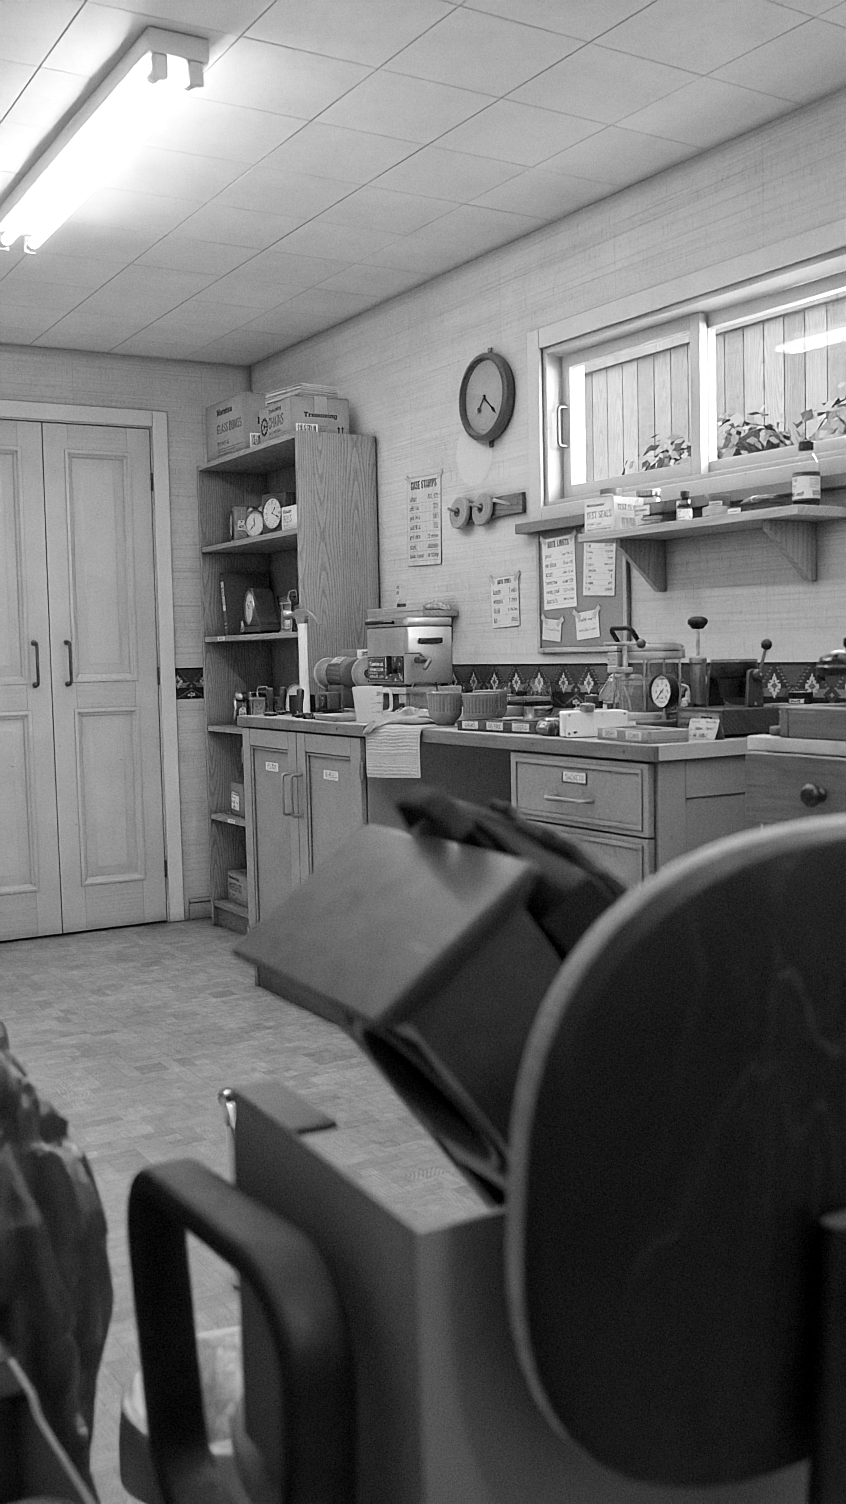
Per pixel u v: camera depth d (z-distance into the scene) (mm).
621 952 659
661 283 3302
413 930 783
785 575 3014
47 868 5097
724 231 3105
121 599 5202
